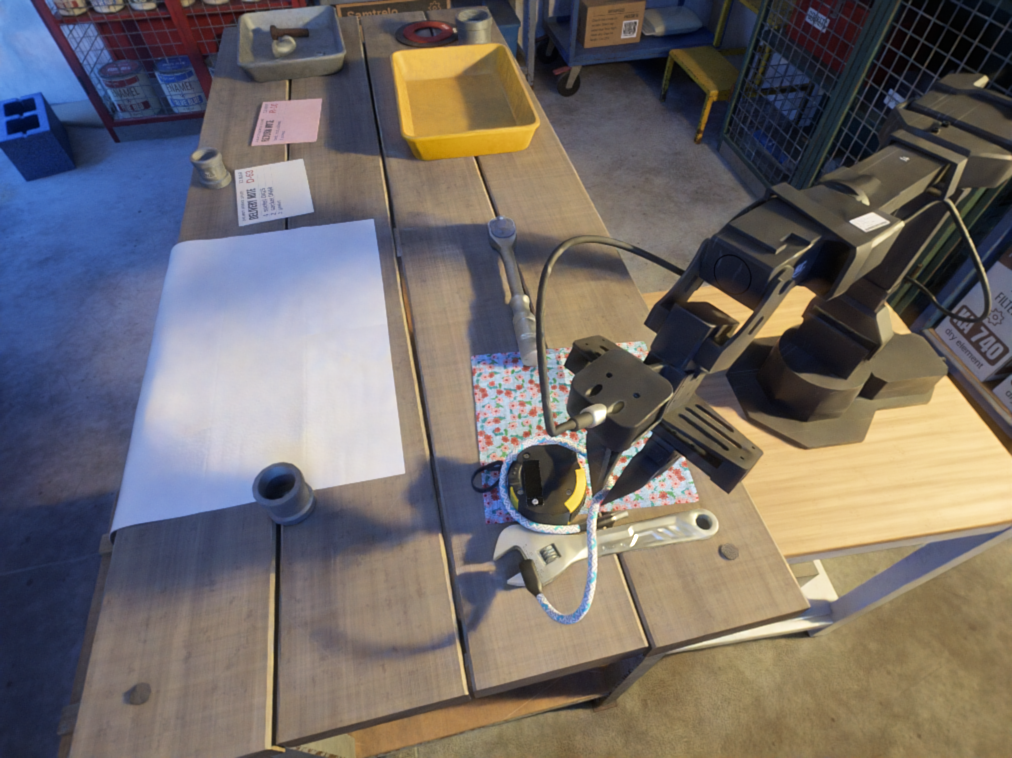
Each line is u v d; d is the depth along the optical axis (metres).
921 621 1.272
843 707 1.166
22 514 1.425
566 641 0.450
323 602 0.469
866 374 0.746
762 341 0.880
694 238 2.123
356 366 0.626
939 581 1.328
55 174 2.375
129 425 1.593
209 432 0.569
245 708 0.420
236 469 0.545
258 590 0.474
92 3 2.162
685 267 2.020
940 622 1.270
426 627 0.457
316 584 0.478
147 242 2.098
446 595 0.473
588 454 0.427
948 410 0.810
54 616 1.272
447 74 1.057
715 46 2.627
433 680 0.433
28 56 2.591
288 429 0.573
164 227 2.154
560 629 0.456
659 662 1.218
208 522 0.512
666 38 2.814
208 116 0.973
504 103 0.994
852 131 2.320
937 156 0.419
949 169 0.432
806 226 0.340
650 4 3.037
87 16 2.165
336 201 0.820
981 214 1.420
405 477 0.541
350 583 0.479
